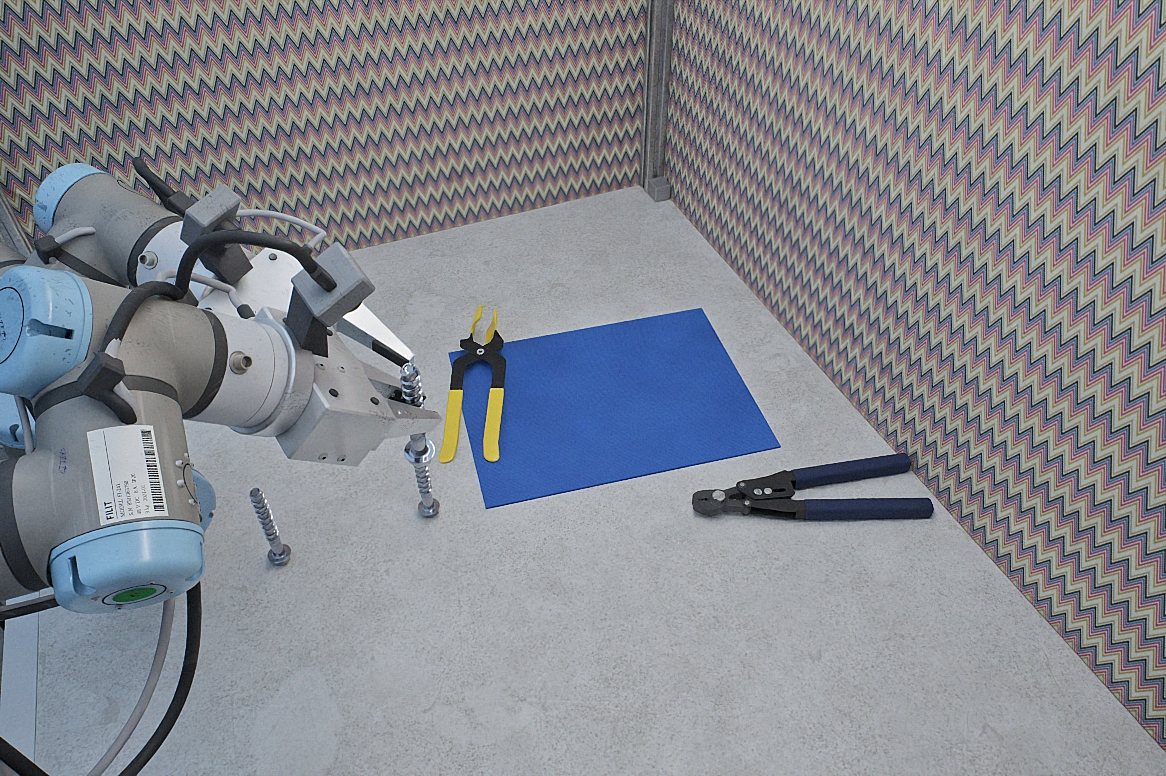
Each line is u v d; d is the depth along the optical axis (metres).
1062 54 0.722
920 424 1.016
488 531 0.995
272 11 1.119
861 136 0.976
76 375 0.433
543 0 1.238
